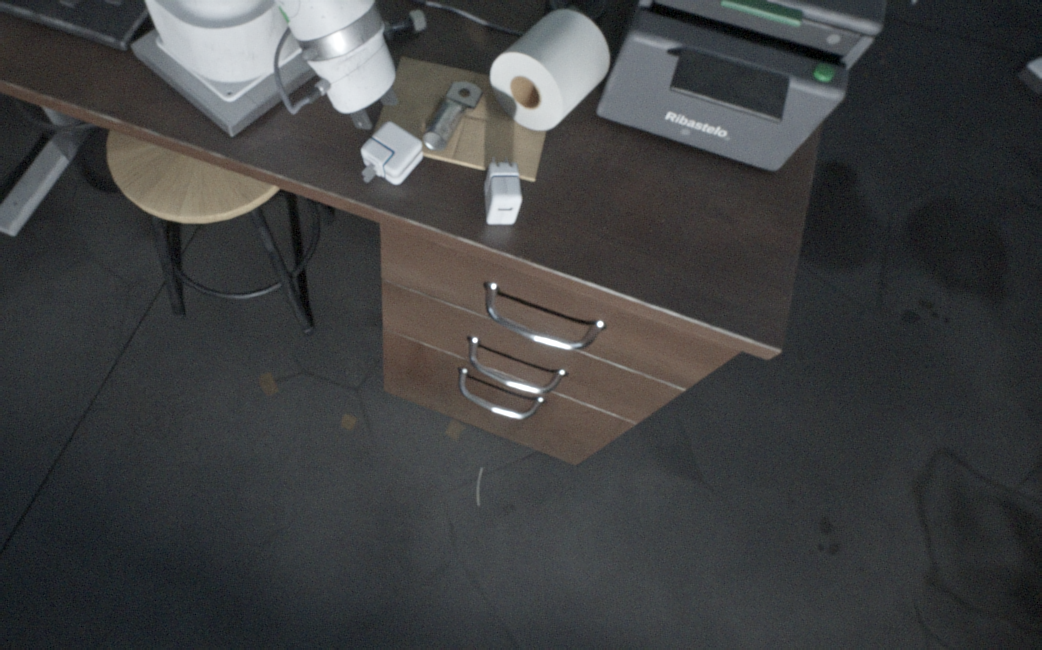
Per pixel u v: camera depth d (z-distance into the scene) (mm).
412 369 1130
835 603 1199
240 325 1411
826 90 571
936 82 1692
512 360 923
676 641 1173
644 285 628
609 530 1248
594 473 1290
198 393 1351
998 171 1582
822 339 1405
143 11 743
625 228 653
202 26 634
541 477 1287
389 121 663
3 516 1252
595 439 1085
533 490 1277
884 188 1561
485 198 656
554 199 666
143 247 1485
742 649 1168
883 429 1328
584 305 709
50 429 1319
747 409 1343
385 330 1012
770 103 563
